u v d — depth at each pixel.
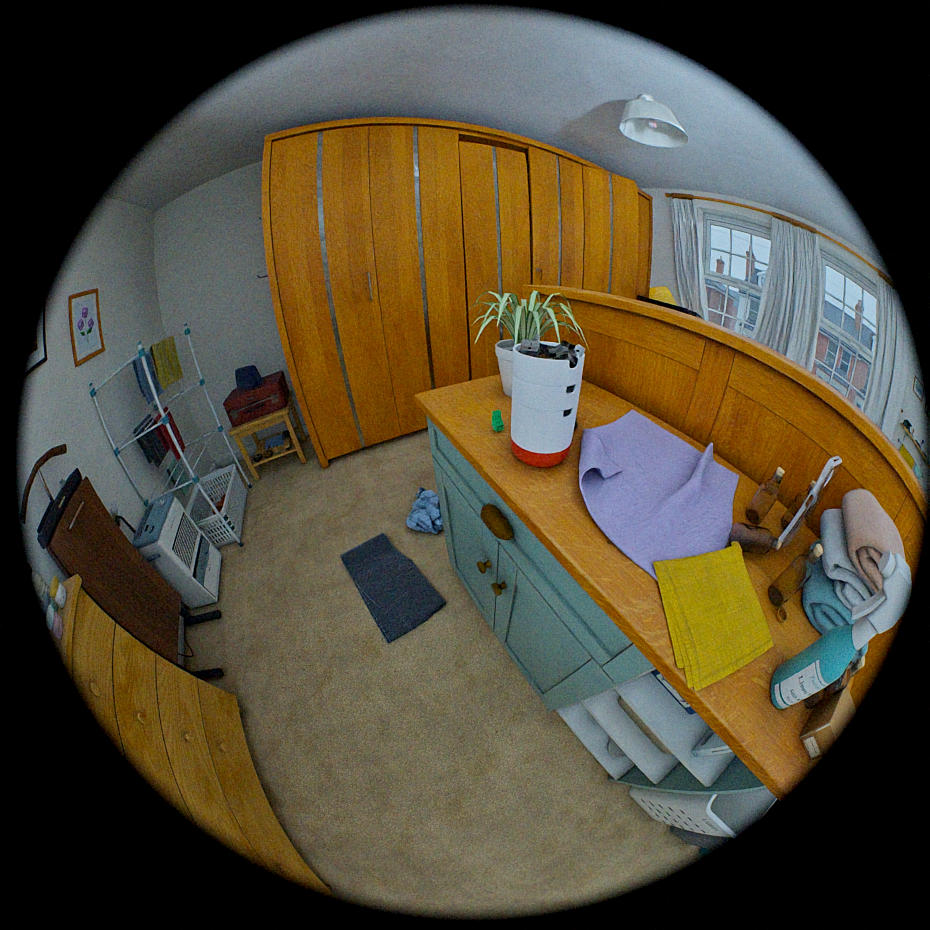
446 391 0.694
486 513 0.502
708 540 0.293
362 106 0.577
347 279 1.259
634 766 0.398
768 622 0.175
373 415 1.794
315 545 1.280
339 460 1.864
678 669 0.179
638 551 0.300
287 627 0.910
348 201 0.986
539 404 0.368
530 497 0.391
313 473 1.757
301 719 0.602
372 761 0.525
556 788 0.437
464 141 1.048
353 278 1.272
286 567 1.159
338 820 0.279
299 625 0.927
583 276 1.952
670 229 1.797
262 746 0.450
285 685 0.700
